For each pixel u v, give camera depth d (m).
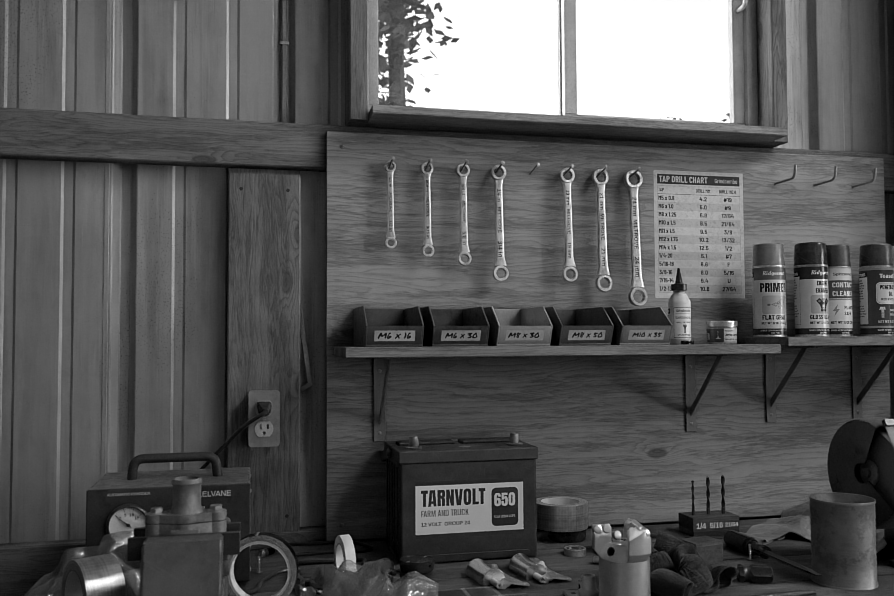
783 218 1.934
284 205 1.700
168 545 0.961
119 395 1.668
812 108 2.040
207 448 1.683
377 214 1.724
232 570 1.278
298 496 1.681
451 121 1.710
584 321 1.756
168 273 1.681
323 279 1.748
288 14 1.775
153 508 1.015
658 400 1.845
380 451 1.705
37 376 1.619
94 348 1.644
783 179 1.938
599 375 1.817
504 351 1.564
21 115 1.597
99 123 1.627
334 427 1.686
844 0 2.062
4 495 1.600
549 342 1.604
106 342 1.648
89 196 1.654
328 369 1.689
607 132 1.809
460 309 1.746
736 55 1.958
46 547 1.574
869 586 1.358
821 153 1.982
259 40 1.741
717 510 1.793
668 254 1.865
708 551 1.511
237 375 1.665
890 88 2.078
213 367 1.692
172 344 1.678
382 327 1.521
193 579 0.957
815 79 2.037
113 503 1.352
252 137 1.691
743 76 1.960
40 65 1.645
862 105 2.058
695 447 1.860
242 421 1.663
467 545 1.537
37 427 1.615
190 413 1.678
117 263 1.673
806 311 1.789
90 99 1.662
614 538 1.260
